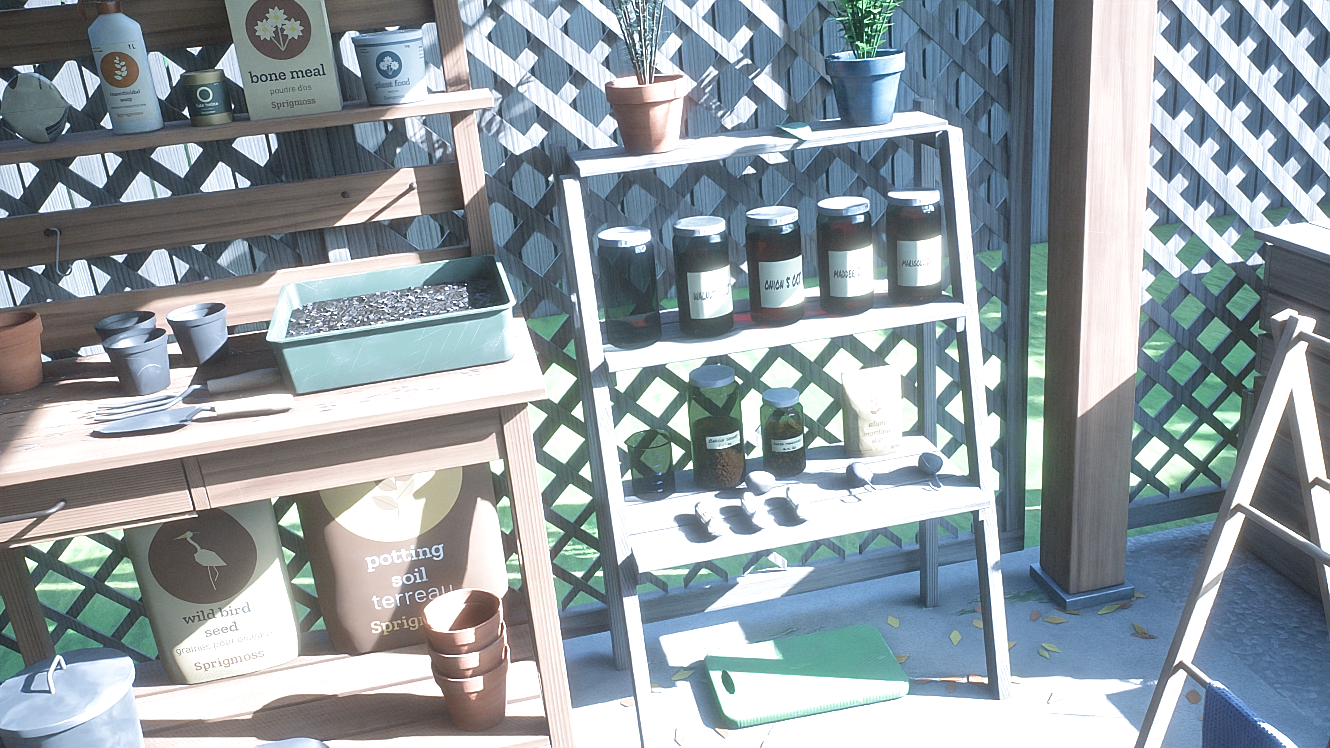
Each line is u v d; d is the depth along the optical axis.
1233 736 1.406
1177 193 2.576
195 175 2.145
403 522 2.260
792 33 2.281
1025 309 2.579
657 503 2.364
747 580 2.667
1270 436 1.406
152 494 1.766
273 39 1.933
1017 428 2.678
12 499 1.725
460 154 2.141
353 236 2.222
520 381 1.834
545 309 5.047
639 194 4.966
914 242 2.205
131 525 1.780
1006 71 2.408
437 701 2.176
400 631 2.342
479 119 2.211
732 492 2.381
